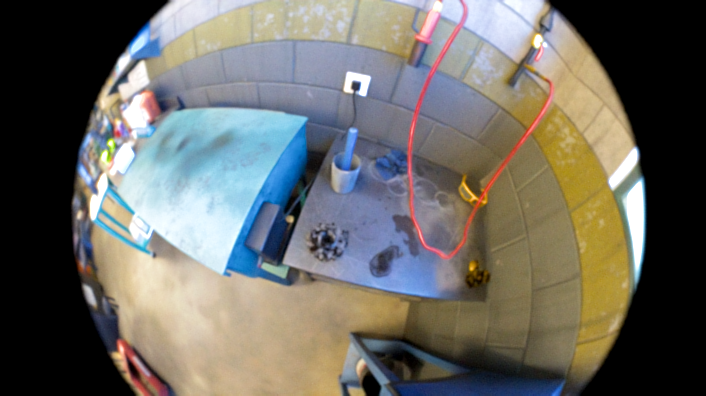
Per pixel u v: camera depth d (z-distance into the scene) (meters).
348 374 0.830
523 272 0.424
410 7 0.246
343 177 0.530
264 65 0.485
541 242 0.377
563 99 0.225
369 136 0.773
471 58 0.341
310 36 0.383
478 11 0.168
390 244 0.567
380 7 0.265
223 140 0.472
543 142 0.390
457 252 0.599
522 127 0.464
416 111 0.501
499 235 0.604
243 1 0.177
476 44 0.285
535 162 0.442
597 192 0.153
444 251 0.591
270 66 0.493
